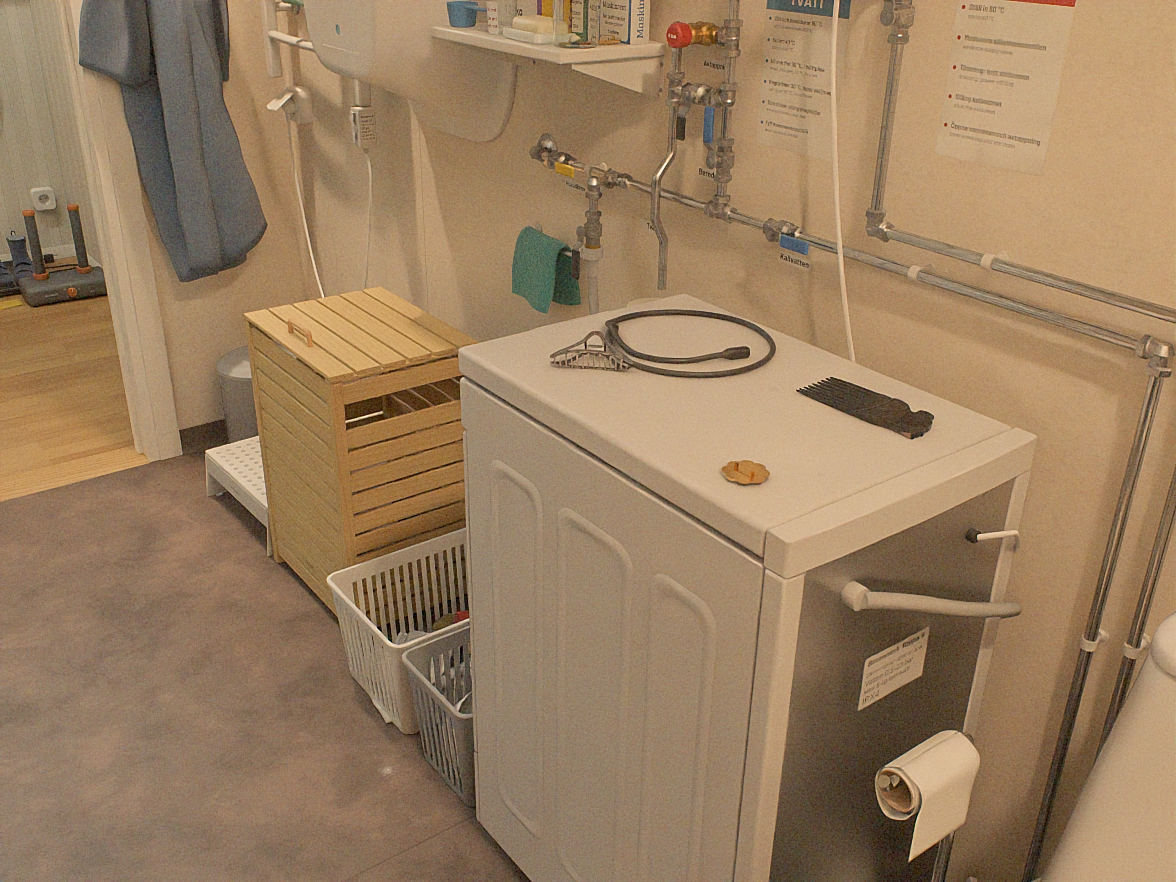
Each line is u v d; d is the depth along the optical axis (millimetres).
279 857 1813
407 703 2033
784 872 1294
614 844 1486
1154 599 1303
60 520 2747
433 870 1794
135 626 2364
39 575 2530
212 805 1912
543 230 2118
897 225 1461
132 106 2617
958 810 1190
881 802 1177
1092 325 1244
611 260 1972
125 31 2500
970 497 1224
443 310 2517
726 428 1281
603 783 1471
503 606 1574
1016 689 1497
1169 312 1169
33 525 2724
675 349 1496
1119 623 1347
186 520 2757
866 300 1534
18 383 3481
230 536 2693
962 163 1361
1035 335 1340
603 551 1327
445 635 1984
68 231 4610
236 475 2693
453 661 2230
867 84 1443
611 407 1327
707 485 1158
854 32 1438
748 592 1129
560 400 1343
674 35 1578
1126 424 1276
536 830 1669
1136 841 1091
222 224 2729
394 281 2677
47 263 4559
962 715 1426
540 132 2046
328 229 2908
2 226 4456
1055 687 1445
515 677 1600
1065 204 1268
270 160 2929
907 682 1305
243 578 2532
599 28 1747
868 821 1375
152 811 1897
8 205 4442
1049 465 1370
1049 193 1280
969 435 1274
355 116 2419
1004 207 1330
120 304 2850
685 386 1386
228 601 2451
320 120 2781
